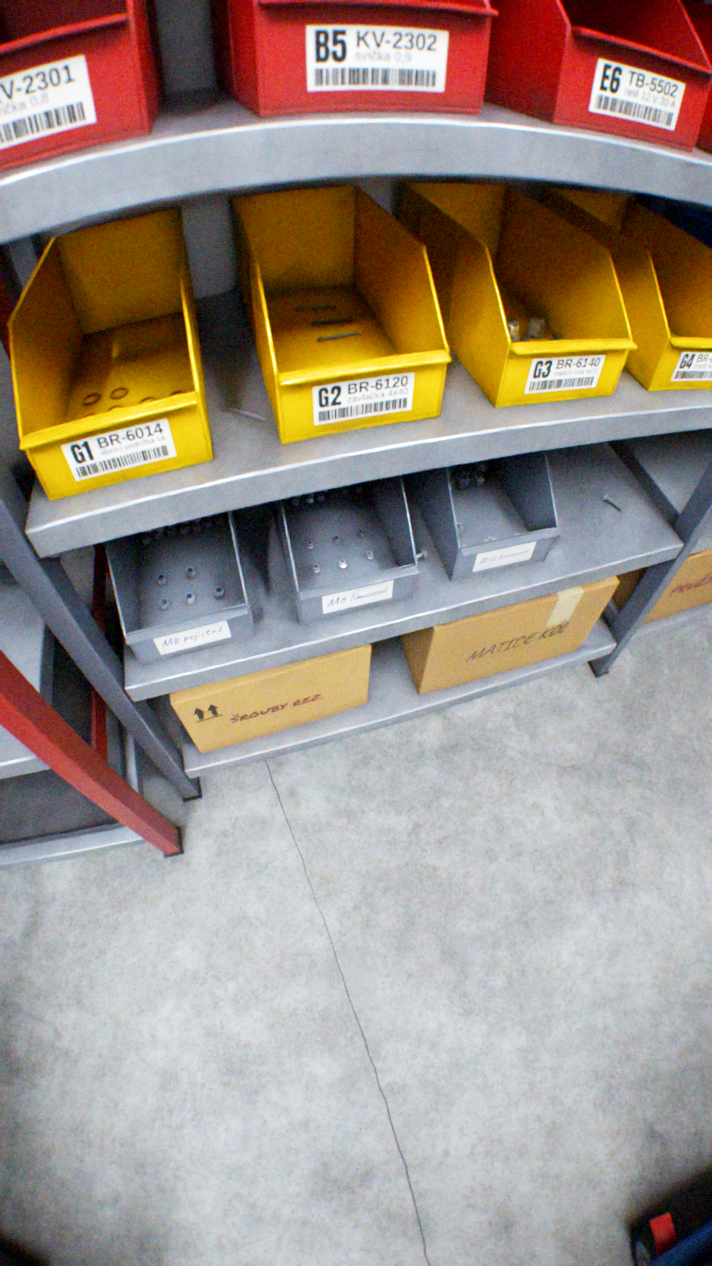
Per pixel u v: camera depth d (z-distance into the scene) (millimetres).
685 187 304
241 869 846
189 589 674
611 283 449
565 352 444
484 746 978
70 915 780
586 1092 628
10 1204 487
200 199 533
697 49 255
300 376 386
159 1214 518
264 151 242
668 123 286
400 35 225
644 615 895
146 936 772
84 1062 644
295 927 794
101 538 418
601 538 739
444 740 985
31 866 821
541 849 865
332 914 808
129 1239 488
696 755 952
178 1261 476
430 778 943
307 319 565
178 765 803
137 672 609
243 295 571
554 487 799
